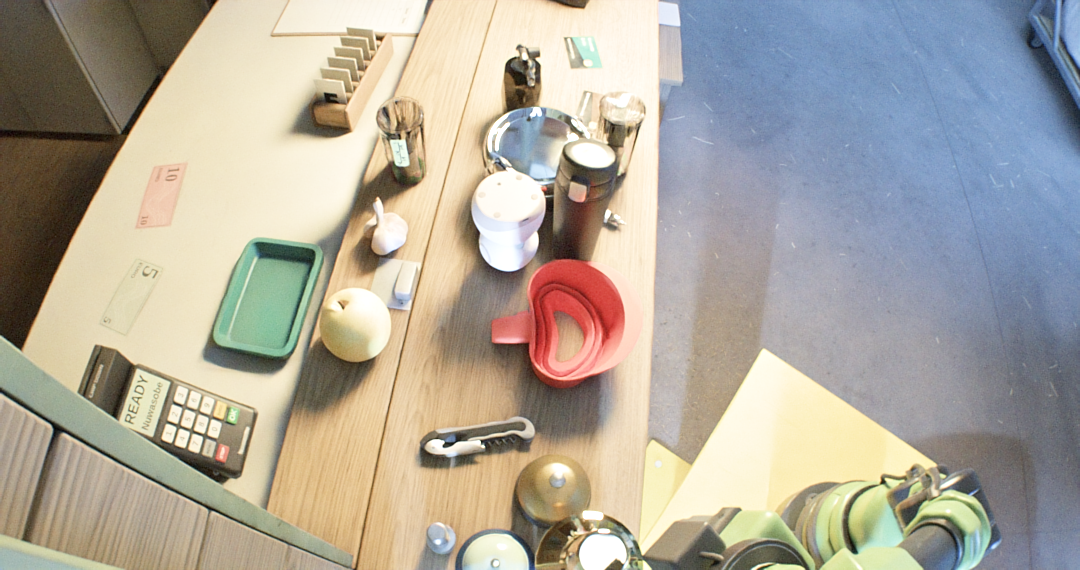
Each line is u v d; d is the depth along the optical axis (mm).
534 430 713
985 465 1670
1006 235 2149
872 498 639
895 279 2004
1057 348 1897
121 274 825
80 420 197
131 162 932
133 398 587
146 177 917
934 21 2879
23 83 1822
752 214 2100
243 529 350
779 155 2249
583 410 728
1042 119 2570
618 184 897
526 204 713
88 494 200
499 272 814
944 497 325
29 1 1489
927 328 1913
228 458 629
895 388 1798
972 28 2907
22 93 1870
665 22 1595
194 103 1003
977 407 1771
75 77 1795
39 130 2063
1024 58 2839
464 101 966
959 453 1691
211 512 312
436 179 884
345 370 735
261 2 1154
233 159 941
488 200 715
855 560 230
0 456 151
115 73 1953
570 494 632
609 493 680
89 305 796
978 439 1714
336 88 922
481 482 679
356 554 630
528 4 1101
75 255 836
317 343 750
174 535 267
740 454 889
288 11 1131
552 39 1052
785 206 2128
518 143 814
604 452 704
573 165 658
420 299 789
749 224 2077
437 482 676
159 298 811
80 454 196
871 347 1867
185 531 279
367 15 1126
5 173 2042
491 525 656
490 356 756
